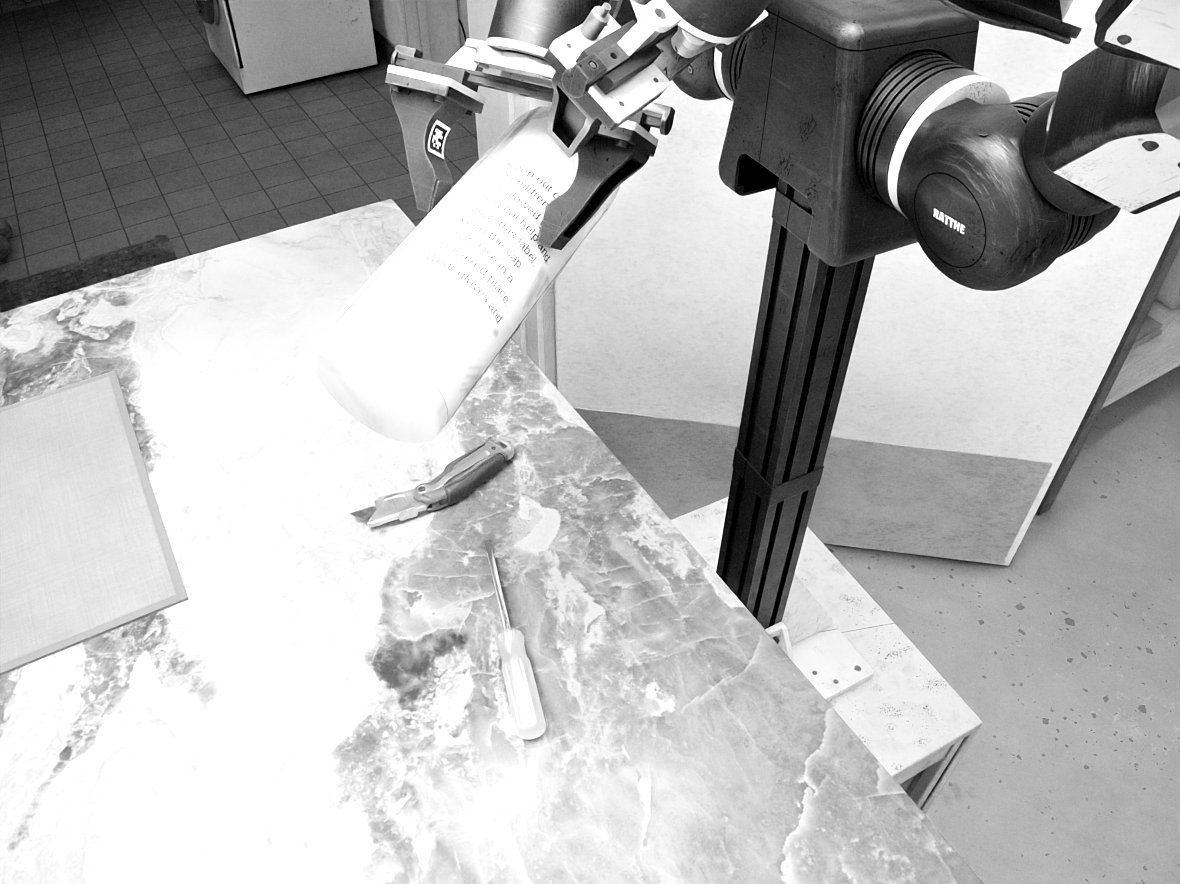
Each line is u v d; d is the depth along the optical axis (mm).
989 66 1162
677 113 1283
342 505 854
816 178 612
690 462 1753
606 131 476
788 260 722
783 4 583
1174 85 382
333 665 729
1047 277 1358
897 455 1655
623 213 1409
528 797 651
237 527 833
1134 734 1543
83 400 955
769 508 883
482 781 660
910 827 634
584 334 1585
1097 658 1658
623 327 1561
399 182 2943
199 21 4100
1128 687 1612
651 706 705
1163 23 325
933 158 518
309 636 749
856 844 626
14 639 737
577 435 924
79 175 3011
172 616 761
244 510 848
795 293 729
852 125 573
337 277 1126
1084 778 1487
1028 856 1394
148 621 757
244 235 2713
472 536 828
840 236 617
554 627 758
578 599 778
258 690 712
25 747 670
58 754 667
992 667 1648
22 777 653
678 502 1835
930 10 564
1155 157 413
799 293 734
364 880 607
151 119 3323
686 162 1333
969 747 1533
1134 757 1512
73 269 2570
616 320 1553
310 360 1009
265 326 1054
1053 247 503
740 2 391
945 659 1661
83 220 2791
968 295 1404
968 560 1816
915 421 1595
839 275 710
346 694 711
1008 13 350
